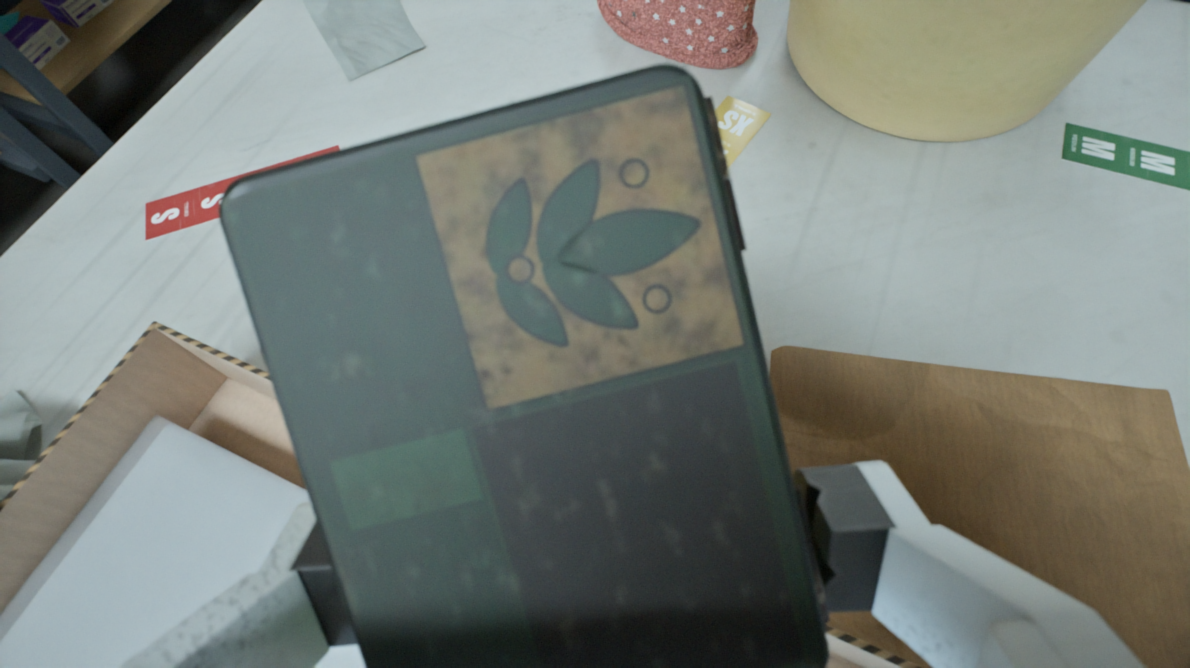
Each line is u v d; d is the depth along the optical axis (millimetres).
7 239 1552
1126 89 379
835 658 245
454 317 78
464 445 80
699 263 78
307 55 444
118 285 359
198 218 378
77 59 1520
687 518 82
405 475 81
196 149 407
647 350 79
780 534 82
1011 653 69
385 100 417
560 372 79
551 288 78
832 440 288
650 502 81
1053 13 279
